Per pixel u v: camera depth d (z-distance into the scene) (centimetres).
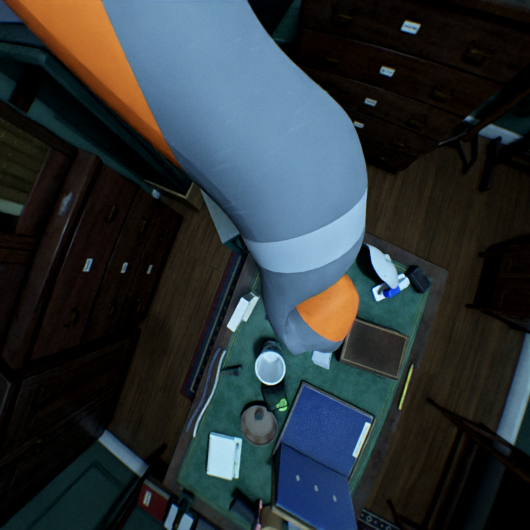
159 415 131.5
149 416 132.4
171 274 142.0
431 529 98.6
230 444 50.8
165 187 121.8
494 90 58.7
